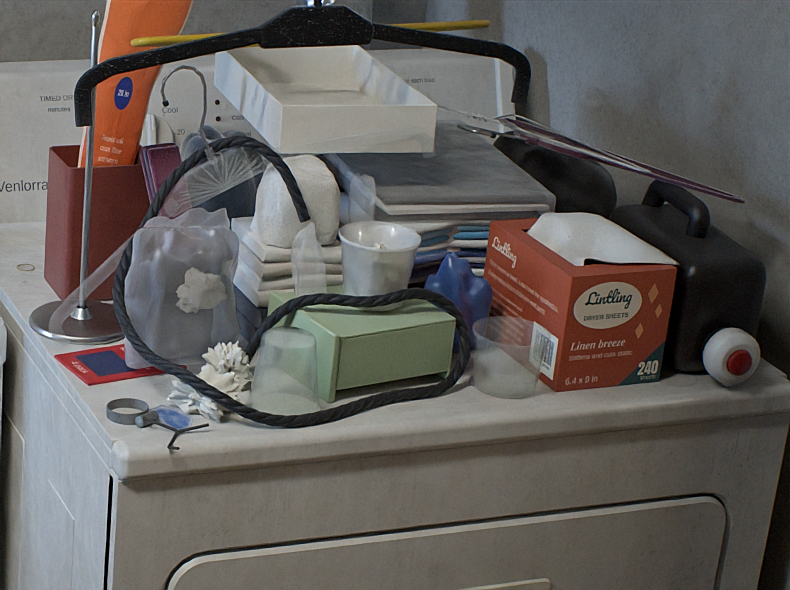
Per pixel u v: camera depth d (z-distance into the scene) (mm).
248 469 1907
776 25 2150
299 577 1968
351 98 2309
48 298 2187
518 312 2079
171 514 1899
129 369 2015
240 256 2114
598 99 2504
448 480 1984
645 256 2032
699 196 2313
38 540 2138
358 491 1956
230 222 2165
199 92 2470
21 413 2166
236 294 2127
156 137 2438
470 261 2165
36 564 2153
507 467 2001
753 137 2206
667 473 2069
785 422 2094
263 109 2134
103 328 2093
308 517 1949
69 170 2121
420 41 2110
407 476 1967
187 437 1884
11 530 2237
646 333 2032
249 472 1908
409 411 1963
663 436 2049
